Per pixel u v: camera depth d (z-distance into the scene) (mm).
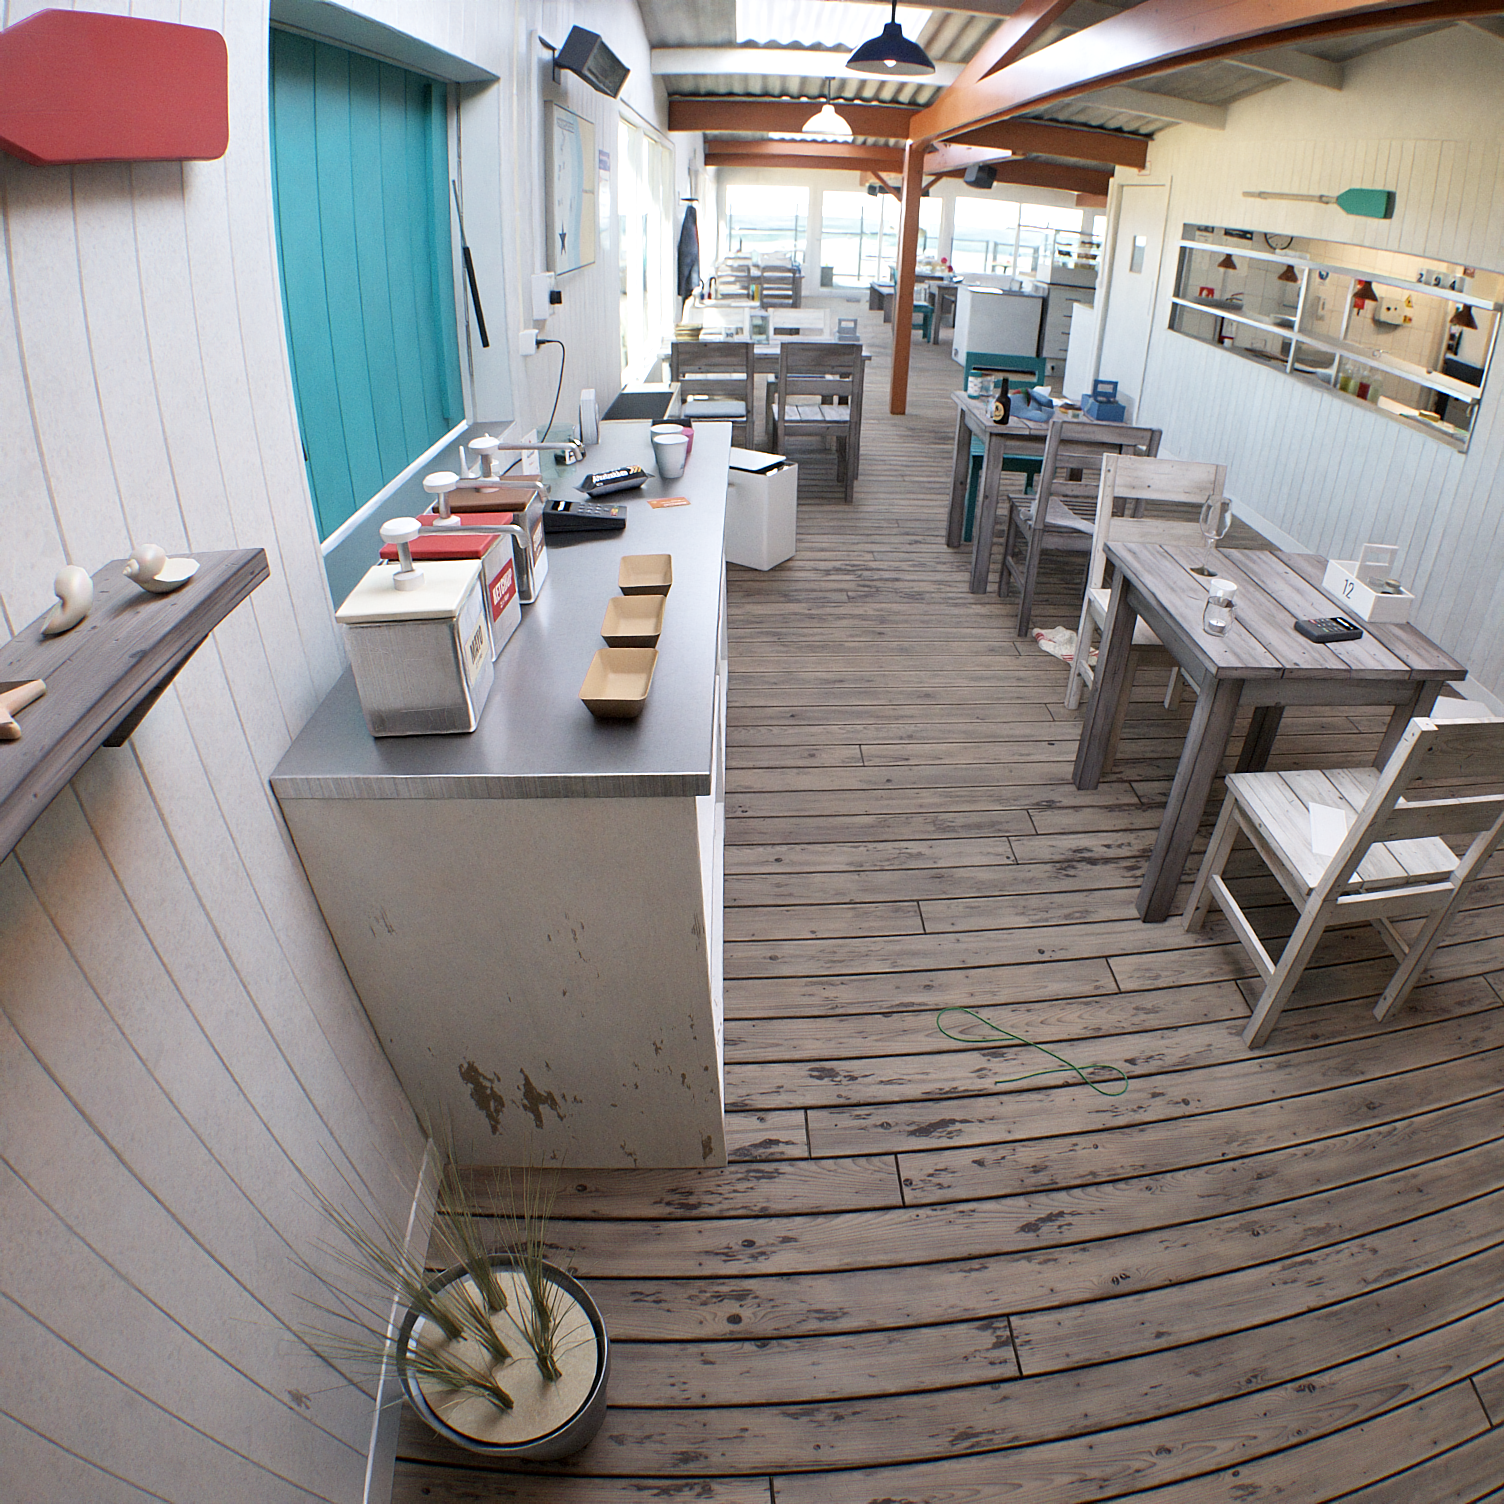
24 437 519
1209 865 2023
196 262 736
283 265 1147
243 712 923
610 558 1605
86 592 543
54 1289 455
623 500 1896
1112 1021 1884
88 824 631
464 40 1423
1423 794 2702
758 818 2444
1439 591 3478
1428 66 2939
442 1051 1284
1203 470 2668
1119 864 2351
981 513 3641
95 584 612
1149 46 2086
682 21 3908
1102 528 2722
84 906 612
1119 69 2310
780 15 3861
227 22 659
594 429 2281
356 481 1522
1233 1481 1026
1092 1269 1380
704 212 11174
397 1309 1135
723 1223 1435
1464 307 3264
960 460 4085
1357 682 1855
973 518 4331
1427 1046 1799
